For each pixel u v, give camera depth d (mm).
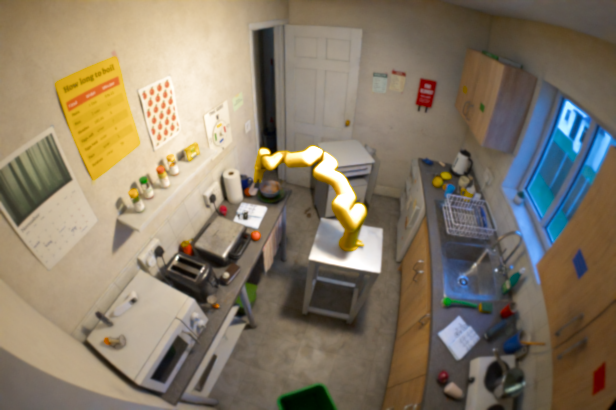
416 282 1516
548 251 552
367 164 2246
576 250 388
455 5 1689
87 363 461
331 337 1680
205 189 1547
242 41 1635
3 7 285
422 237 1691
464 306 974
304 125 2824
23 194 487
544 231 947
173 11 974
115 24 714
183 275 1062
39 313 488
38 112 517
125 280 949
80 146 698
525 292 814
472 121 1605
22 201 484
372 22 2107
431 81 2153
